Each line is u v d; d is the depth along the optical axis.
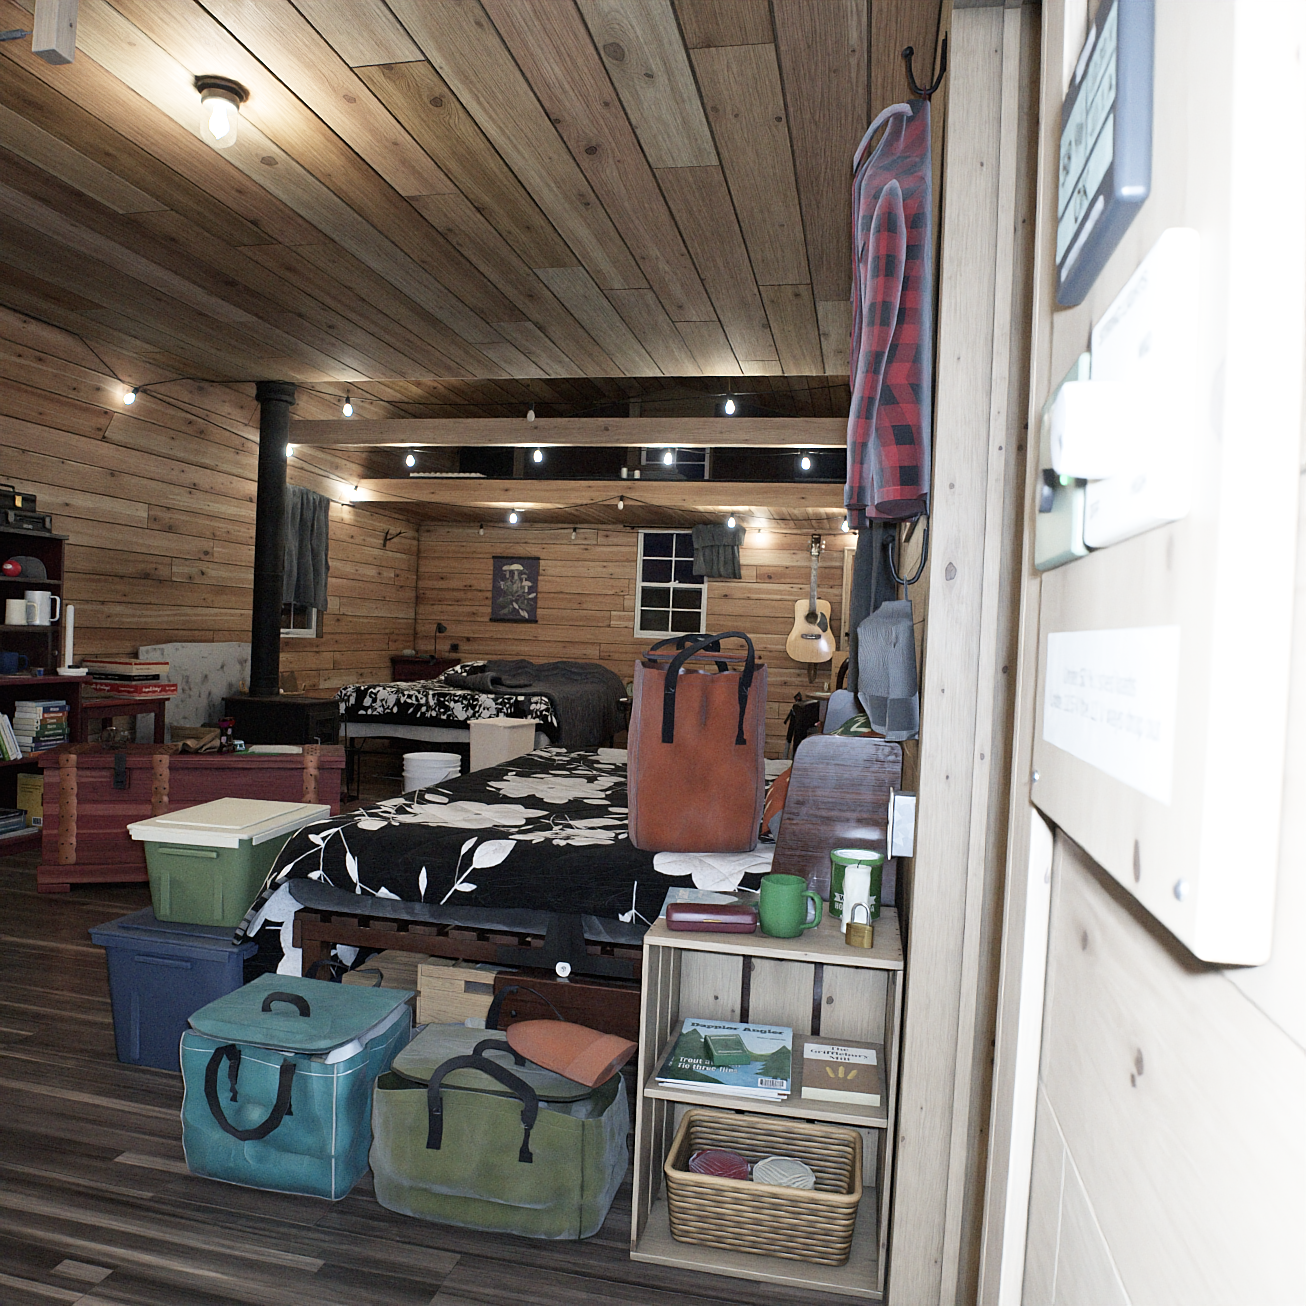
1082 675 0.392
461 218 3.117
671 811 2.126
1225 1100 0.267
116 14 2.069
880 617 1.761
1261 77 0.239
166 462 5.547
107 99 2.428
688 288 3.675
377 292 3.854
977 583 1.453
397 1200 1.728
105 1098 2.102
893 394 1.588
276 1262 1.589
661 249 3.309
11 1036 2.378
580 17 2.051
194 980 2.213
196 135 2.612
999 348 1.431
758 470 8.158
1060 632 0.442
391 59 2.228
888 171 1.691
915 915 1.477
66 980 2.770
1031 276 1.432
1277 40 0.238
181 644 5.693
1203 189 0.265
